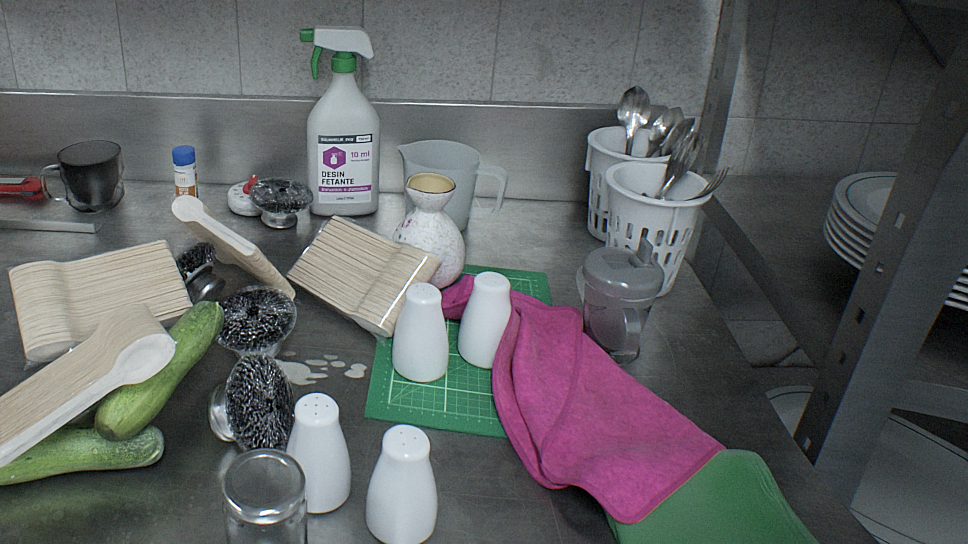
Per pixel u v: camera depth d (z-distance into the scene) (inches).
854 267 27.83
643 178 31.31
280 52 38.88
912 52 33.20
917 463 32.15
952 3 19.07
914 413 37.59
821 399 23.37
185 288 27.30
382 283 28.21
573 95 37.24
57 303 25.26
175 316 26.16
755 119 36.09
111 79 41.28
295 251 34.49
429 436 23.35
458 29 36.79
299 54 38.75
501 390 24.45
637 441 22.09
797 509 19.43
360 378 26.05
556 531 19.48
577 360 25.87
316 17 37.75
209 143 40.95
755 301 40.31
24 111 42.10
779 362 41.39
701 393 24.35
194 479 21.94
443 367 25.49
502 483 21.36
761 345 41.46
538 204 38.51
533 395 23.89
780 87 35.16
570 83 37.01
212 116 40.20
